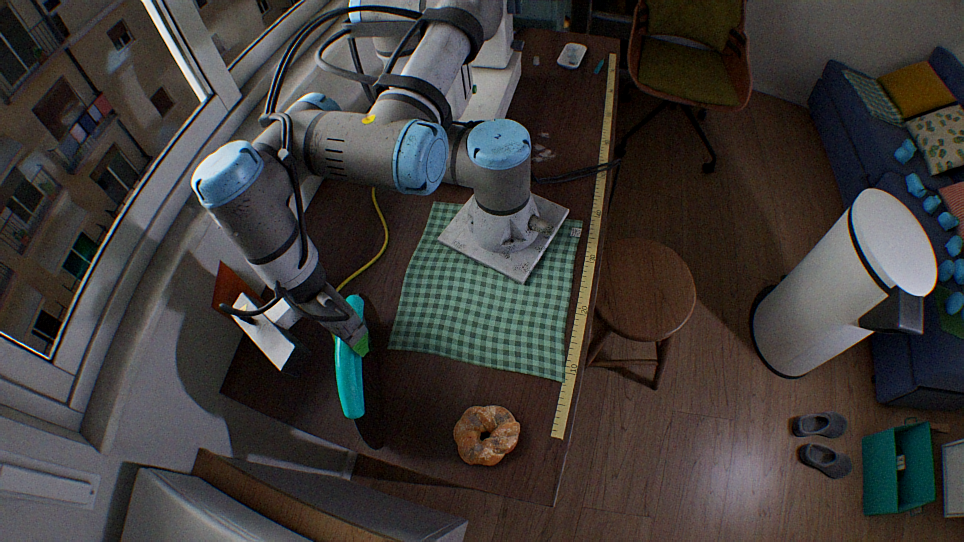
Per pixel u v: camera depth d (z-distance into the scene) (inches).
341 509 24.92
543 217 28.89
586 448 48.03
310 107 13.69
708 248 60.22
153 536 14.01
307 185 31.67
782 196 64.27
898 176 44.77
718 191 65.60
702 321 54.54
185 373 21.60
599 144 32.79
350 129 12.47
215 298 19.62
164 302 18.54
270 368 25.45
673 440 47.16
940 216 38.72
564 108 35.34
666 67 56.49
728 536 39.80
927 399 36.32
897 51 51.43
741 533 39.63
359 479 48.03
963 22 35.58
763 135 72.35
